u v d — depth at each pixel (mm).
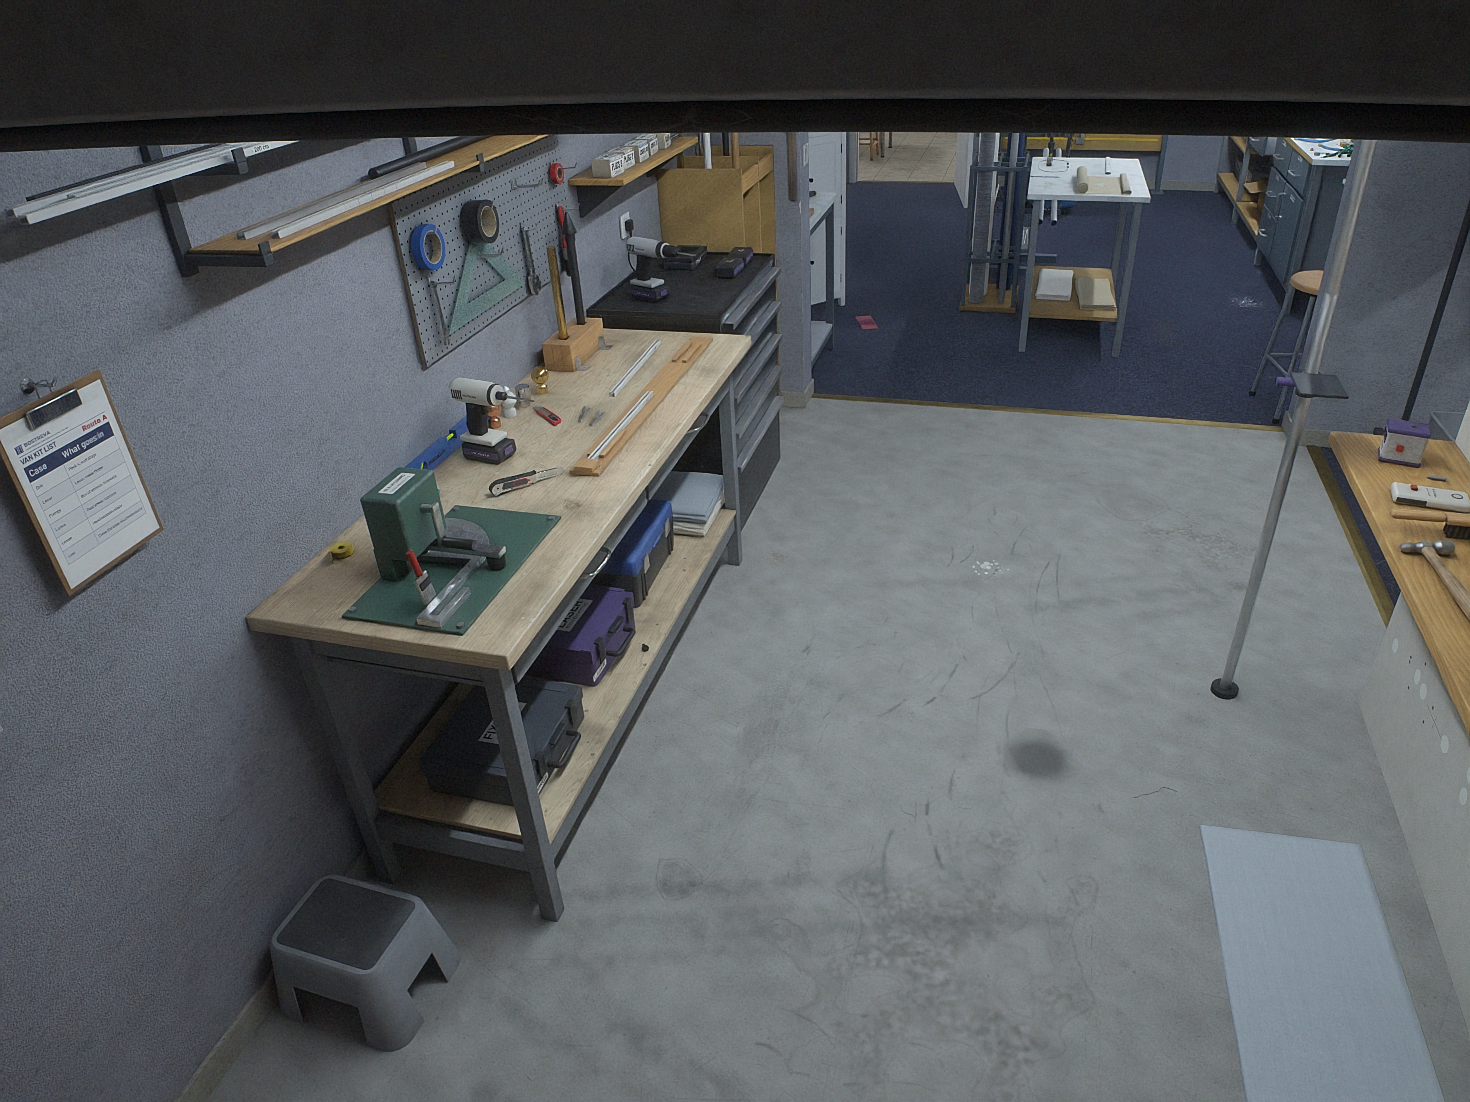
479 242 2669
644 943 2360
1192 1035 2081
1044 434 4579
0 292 1468
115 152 1631
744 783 2794
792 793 2752
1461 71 194
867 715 3009
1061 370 5219
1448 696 2339
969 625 3366
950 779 2765
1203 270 6593
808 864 2538
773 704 3074
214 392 1912
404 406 2529
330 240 2184
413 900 2227
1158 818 2600
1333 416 4272
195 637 1933
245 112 277
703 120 246
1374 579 3458
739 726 2997
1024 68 218
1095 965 2241
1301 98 206
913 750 2871
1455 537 2069
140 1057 1888
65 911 1695
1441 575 1933
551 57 245
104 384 1631
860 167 9973
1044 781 2738
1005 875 2474
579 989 2262
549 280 3169
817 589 3596
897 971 2260
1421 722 2472
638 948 2349
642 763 2883
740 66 234
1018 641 3277
